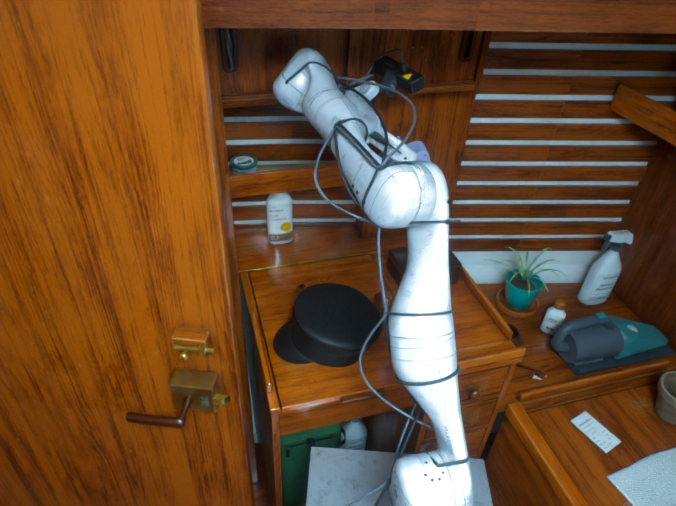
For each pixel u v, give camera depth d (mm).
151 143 564
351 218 1550
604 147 1441
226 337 743
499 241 1627
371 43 1065
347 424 1686
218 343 753
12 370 852
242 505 1047
